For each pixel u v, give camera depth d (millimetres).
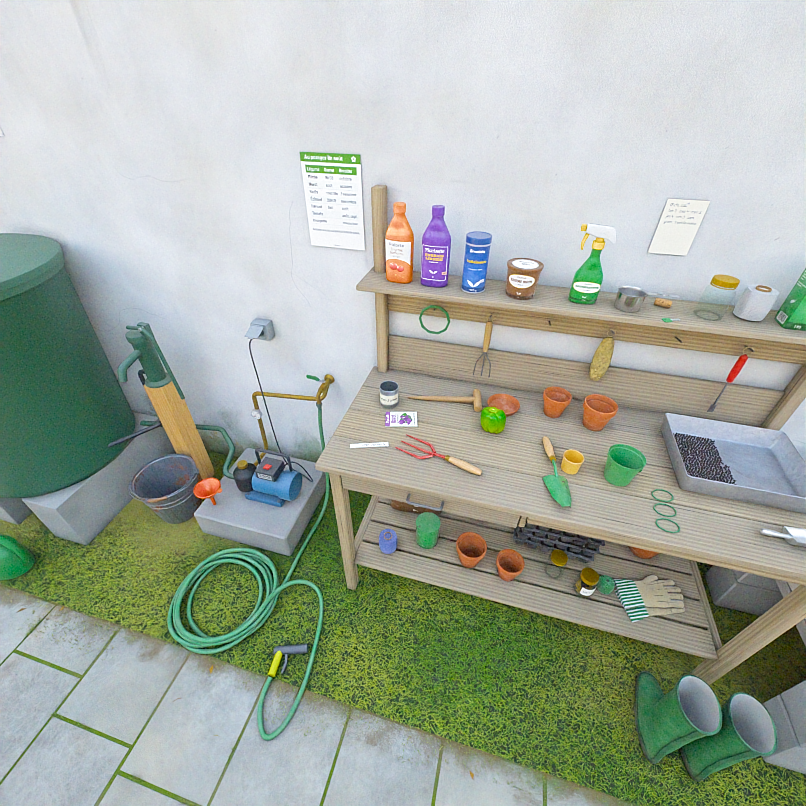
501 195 1243
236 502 2026
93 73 1348
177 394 1986
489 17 1011
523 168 1185
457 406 1535
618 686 1559
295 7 1101
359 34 1100
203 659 1623
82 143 1510
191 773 1359
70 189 1646
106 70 1331
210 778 1349
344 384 1890
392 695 1533
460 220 1318
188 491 2016
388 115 1195
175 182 1505
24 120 1517
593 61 1009
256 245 1573
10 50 1375
